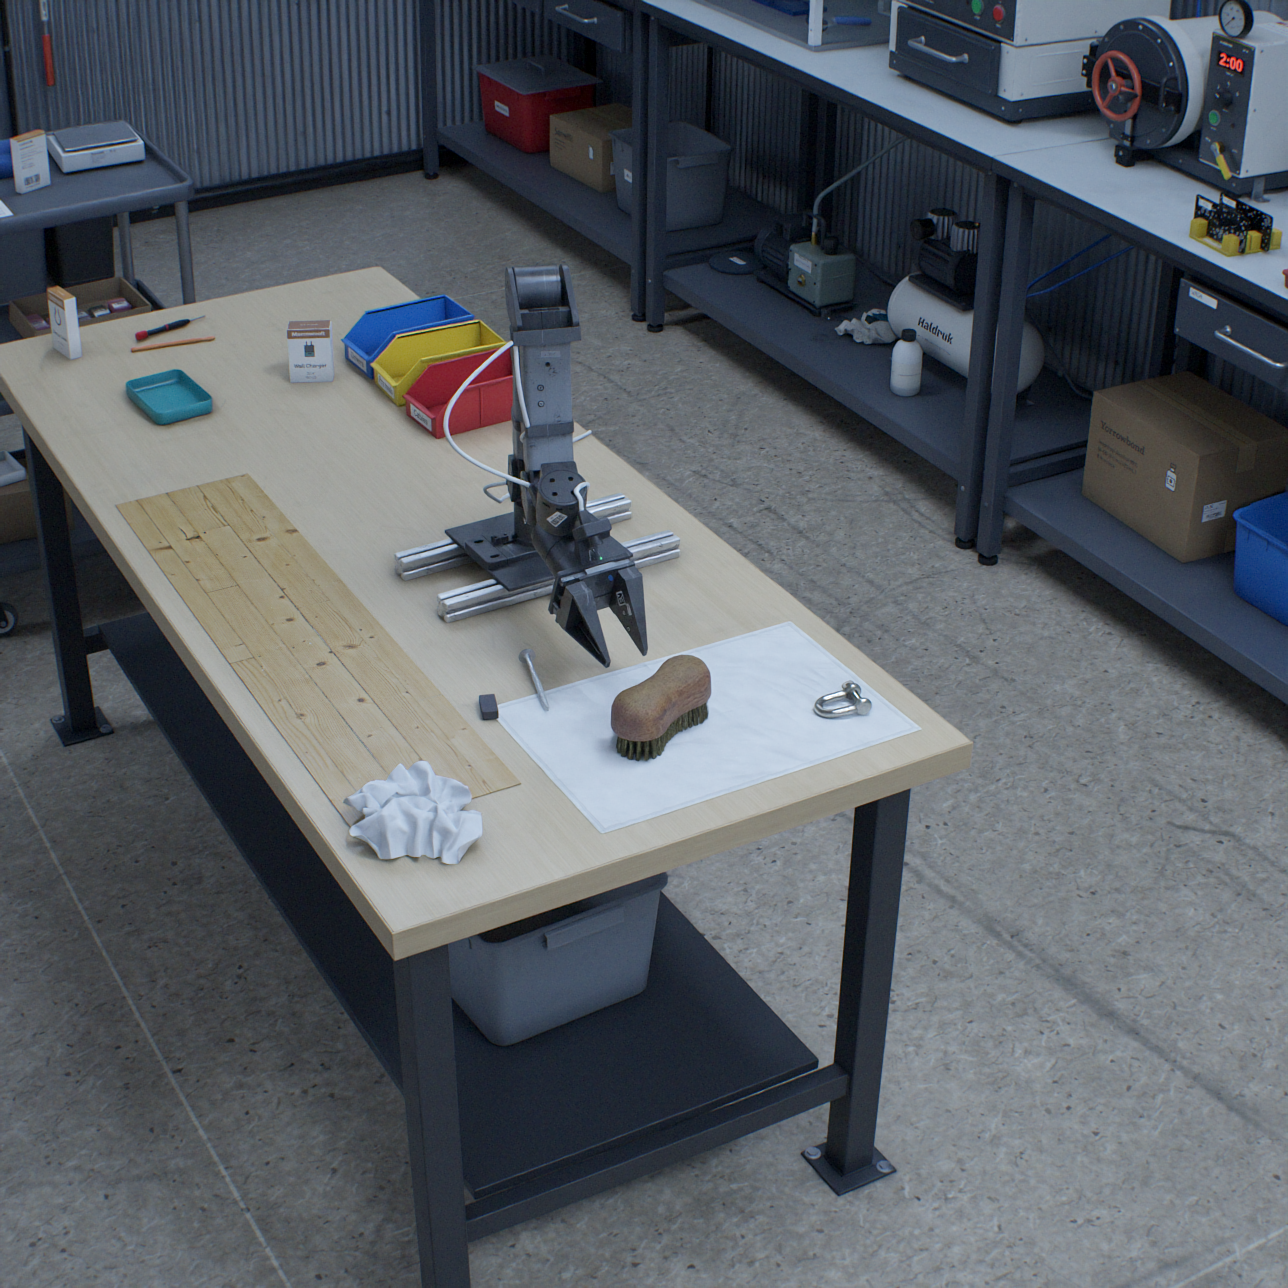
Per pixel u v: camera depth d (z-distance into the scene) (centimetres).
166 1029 318.4
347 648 270.1
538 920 308.8
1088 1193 291.3
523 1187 265.0
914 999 327.9
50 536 365.7
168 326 359.2
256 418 329.6
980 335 428.5
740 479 481.3
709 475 482.8
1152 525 421.1
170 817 366.1
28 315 428.4
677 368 534.3
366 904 226.8
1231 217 359.8
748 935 341.3
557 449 266.0
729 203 592.6
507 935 305.6
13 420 505.7
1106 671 412.3
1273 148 384.2
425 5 630.0
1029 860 359.3
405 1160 295.8
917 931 342.6
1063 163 401.8
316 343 338.0
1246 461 409.7
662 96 521.0
